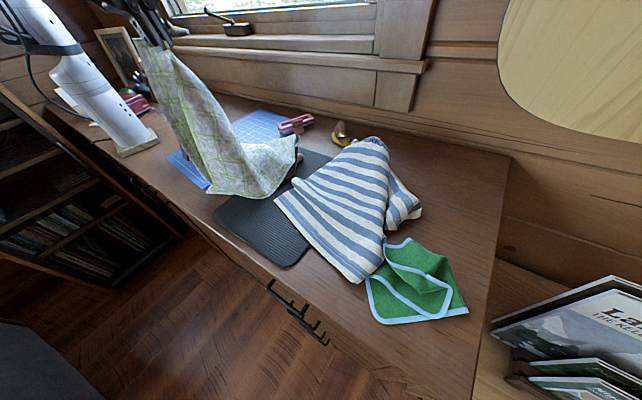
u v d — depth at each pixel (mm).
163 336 1101
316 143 555
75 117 890
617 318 286
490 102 408
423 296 271
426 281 270
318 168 474
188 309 1184
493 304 551
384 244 311
